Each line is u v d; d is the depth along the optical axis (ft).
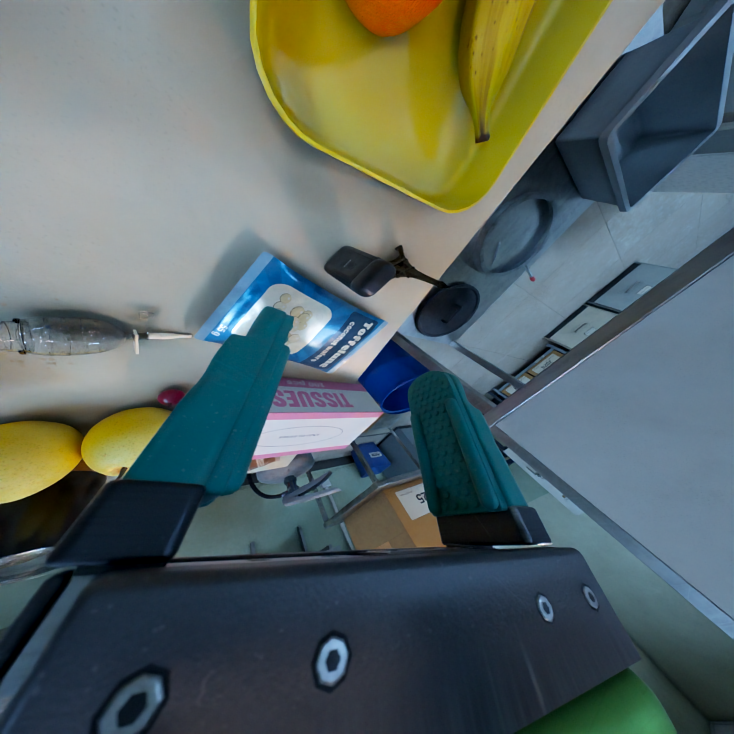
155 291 0.660
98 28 0.375
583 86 0.709
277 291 0.704
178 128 0.475
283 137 0.541
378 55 0.502
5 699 2.442
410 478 3.144
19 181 0.448
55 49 0.374
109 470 0.774
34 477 0.682
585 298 6.885
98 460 0.738
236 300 0.704
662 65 1.727
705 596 1.102
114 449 0.746
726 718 5.528
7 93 0.384
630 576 6.897
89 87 0.407
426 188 0.735
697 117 2.269
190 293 0.698
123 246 0.568
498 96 0.636
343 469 7.995
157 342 0.763
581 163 2.390
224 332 0.749
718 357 1.181
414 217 0.796
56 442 0.740
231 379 0.182
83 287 0.594
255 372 0.197
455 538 0.263
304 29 0.444
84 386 0.773
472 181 0.723
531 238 3.136
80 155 0.453
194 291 0.698
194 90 0.450
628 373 1.399
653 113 2.367
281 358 0.227
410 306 1.092
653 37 1.995
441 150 0.676
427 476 0.309
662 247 6.473
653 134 2.563
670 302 1.325
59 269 0.554
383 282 0.614
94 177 0.478
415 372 3.270
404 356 3.539
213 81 0.451
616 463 1.375
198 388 0.165
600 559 7.381
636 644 6.625
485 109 0.566
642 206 4.861
